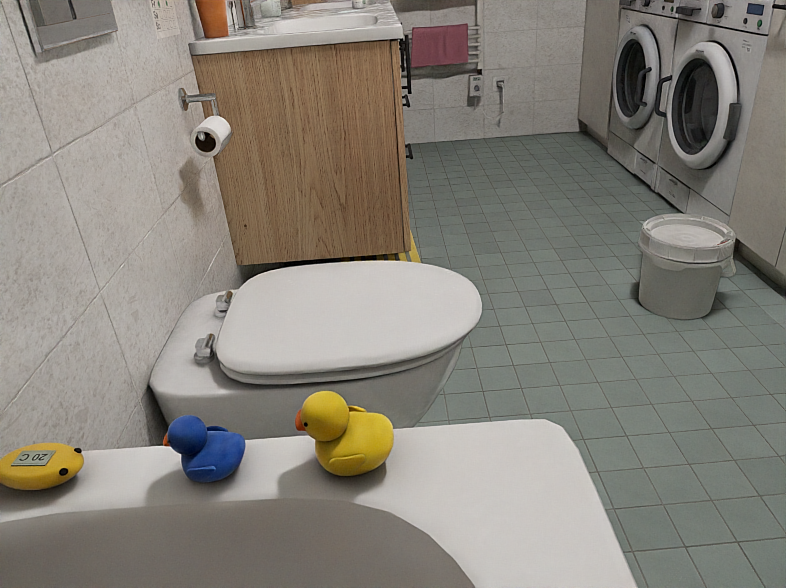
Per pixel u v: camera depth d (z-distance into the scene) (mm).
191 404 932
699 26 2133
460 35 3215
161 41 1147
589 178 2871
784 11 1659
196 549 536
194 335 1072
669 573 1047
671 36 2347
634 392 1482
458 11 3257
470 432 573
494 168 3097
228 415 946
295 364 902
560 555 449
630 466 1272
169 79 1177
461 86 3456
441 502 502
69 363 746
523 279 2032
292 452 566
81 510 526
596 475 1257
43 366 690
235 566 544
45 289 706
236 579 550
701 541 1099
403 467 540
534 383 1541
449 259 2203
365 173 1473
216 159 1442
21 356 650
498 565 446
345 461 506
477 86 3351
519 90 3478
